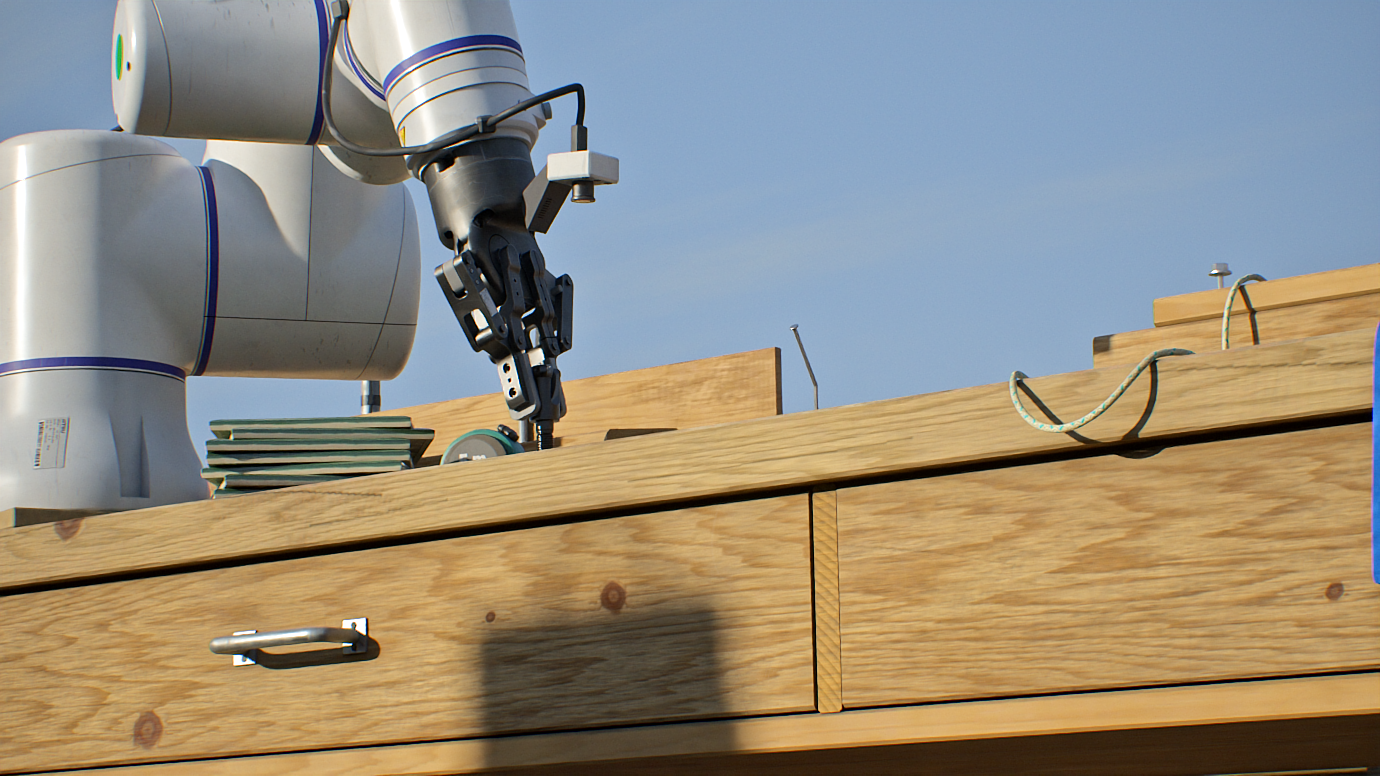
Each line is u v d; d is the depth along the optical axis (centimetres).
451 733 216.3
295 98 227.0
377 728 220.7
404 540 222.6
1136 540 184.5
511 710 213.2
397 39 218.3
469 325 213.7
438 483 216.9
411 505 218.3
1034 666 188.0
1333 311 213.3
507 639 214.0
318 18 227.9
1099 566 185.9
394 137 231.3
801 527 199.6
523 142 219.0
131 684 236.6
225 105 225.8
